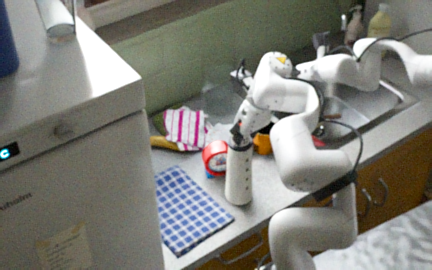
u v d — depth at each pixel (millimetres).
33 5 1255
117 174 1136
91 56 1100
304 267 1117
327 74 1574
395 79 2209
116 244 1258
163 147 1944
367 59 1545
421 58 1469
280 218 1097
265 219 1703
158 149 1937
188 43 1990
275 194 1775
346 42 2379
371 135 1970
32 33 1167
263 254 1911
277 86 1301
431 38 2176
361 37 2369
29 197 1032
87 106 1001
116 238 1246
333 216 1104
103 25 1862
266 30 2194
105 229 1208
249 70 2263
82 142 1037
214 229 1666
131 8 1891
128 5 1882
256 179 1824
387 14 2192
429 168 2379
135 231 1273
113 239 1242
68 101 996
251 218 1705
